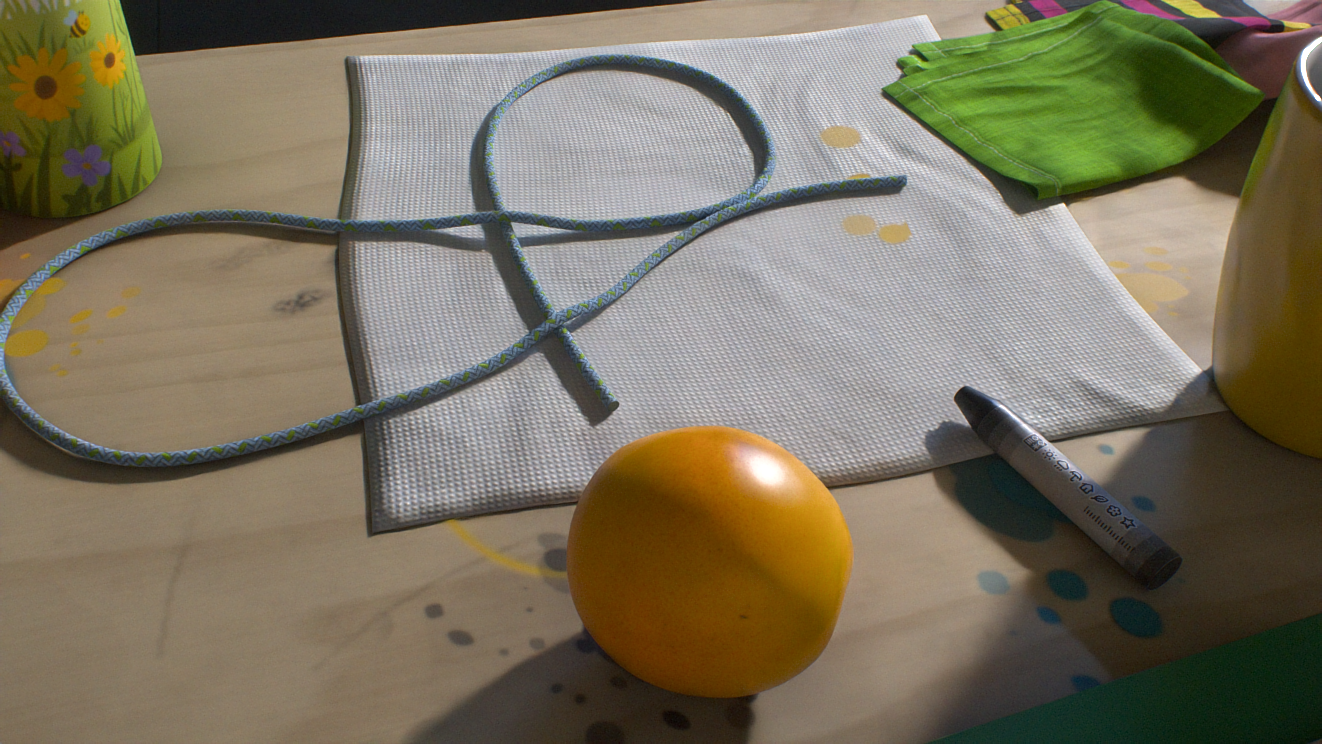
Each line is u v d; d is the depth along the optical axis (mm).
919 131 509
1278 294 345
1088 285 436
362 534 341
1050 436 379
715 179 478
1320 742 281
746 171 483
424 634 317
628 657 278
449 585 329
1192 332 420
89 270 422
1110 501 343
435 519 345
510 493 353
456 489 353
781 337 409
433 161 479
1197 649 323
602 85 527
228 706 300
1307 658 305
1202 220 470
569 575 289
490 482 356
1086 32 557
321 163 476
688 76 536
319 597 325
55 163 427
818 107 521
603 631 279
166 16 2342
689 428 294
